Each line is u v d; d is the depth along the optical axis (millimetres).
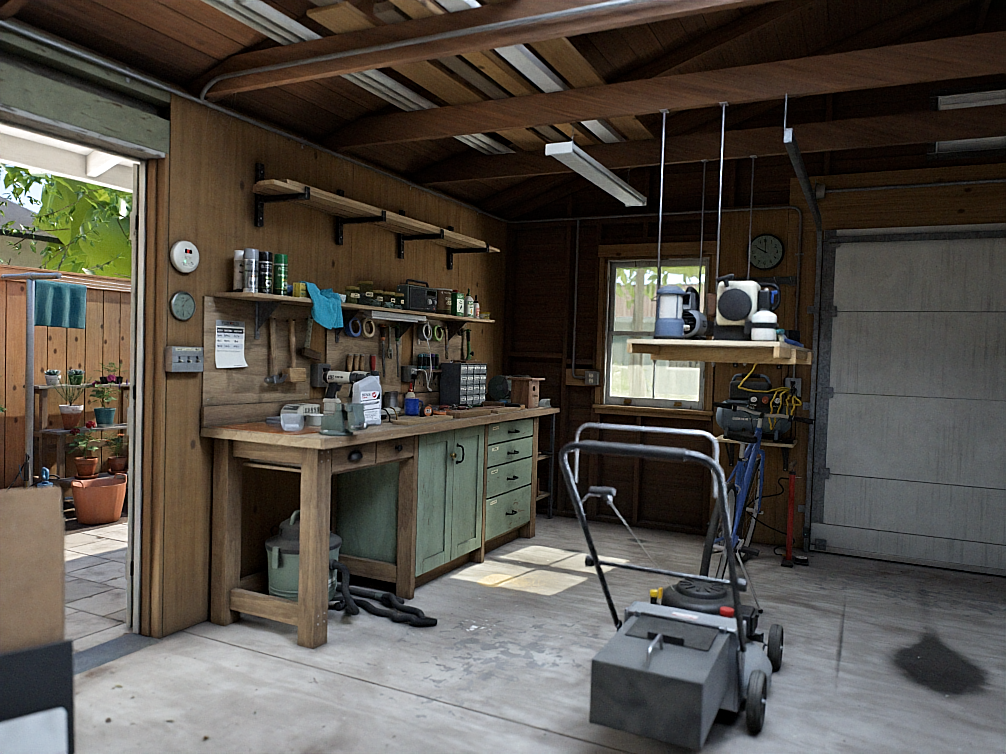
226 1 2647
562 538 5124
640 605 2765
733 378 5077
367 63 2831
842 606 3876
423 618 3397
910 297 4691
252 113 3633
